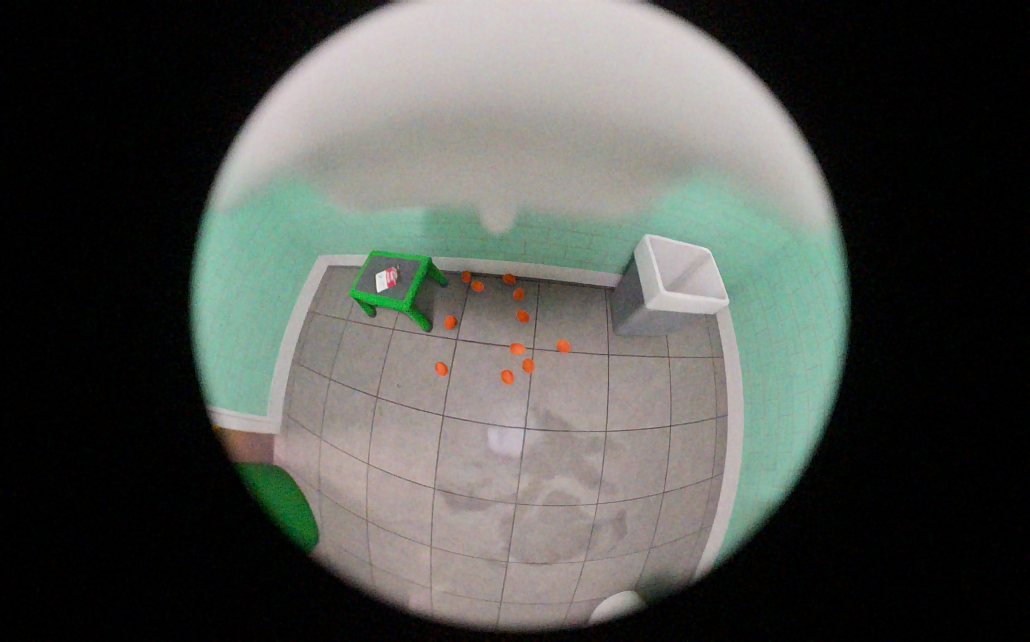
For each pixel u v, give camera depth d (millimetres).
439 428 681
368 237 779
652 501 528
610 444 656
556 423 699
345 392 708
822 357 223
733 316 752
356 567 289
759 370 536
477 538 485
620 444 653
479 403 728
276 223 571
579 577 377
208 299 239
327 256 919
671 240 577
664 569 322
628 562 390
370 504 501
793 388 332
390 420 678
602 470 613
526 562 432
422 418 693
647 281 562
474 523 517
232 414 289
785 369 395
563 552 453
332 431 623
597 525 505
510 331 849
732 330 747
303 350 771
